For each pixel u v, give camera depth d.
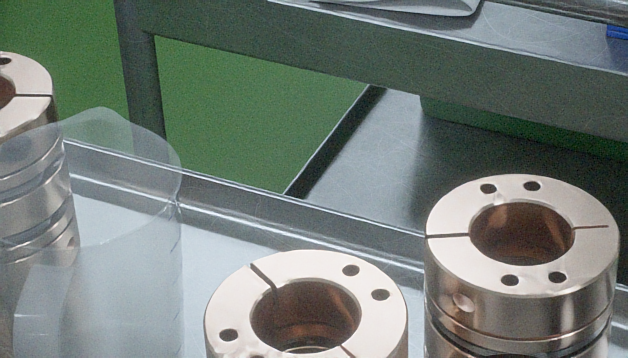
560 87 0.879
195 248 0.774
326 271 0.604
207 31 0.977
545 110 0.893
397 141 1.439
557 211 0.631
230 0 0.953
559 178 1.382
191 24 0.979
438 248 0.613
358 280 0.599
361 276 0.601
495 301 0.592
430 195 1.368
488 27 0.940
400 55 0.918
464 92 0.912
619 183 1.372
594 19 0.744
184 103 2.431
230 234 0.782
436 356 0.638
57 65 2.539
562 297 0.590
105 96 2.457
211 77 2.491
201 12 0.970
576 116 0.886
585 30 0.932
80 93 2.467
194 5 0.969
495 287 0.592
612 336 0.709
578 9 0.743
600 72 0.861
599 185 1.371
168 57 2.547
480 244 0.644
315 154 1.393
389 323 0.578
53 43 2.598
